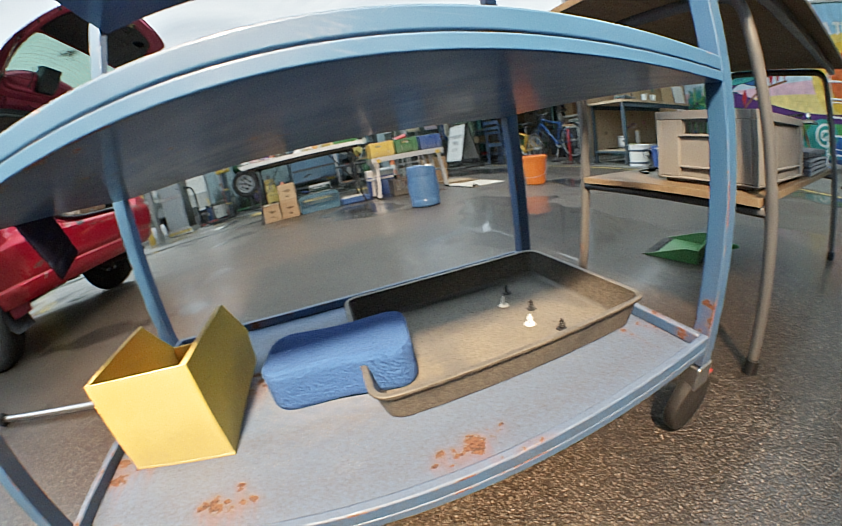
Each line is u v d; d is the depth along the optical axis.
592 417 0.287
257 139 0.340
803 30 0.311
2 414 0.518
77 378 0.823
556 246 1.308
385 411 0.378
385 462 0.304
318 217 3.413
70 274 1.207
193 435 0.306
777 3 0.256
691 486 0.305
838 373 0.311
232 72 0.134
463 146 6.126
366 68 0.172
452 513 0.379
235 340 0.458
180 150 0.256
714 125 0.268
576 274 0.552
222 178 6.679
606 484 0.361
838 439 0.216
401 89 0.250
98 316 1.513
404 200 3.428
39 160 0.108
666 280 0.851
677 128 0.534
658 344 0.381
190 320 1.210
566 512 0.341
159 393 0.283
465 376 0.357
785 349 0.439
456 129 6.318
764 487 0.243
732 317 0.600
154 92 0.123
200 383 0.305
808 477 0.209
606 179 0.709
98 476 0.253
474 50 0.166
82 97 0.109
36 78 1.049
